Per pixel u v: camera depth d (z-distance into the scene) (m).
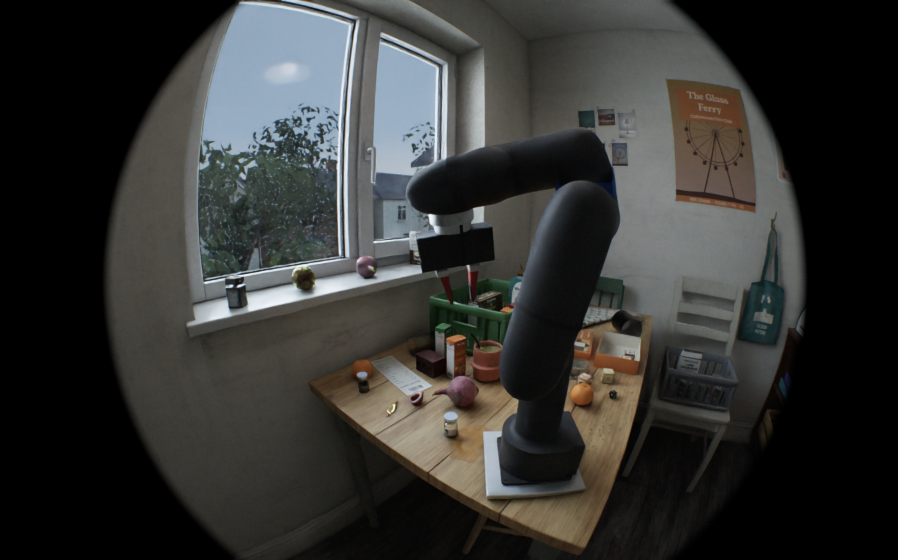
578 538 0.322
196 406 0.520
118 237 0.331
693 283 1.235
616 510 0.954
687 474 1.022
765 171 0.869
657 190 1.327
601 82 1.368
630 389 0.725
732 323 1.076
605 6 0.999
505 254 1.627
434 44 1.181
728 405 0.847
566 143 0.347
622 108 1.338
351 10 0.805
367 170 1.032
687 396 0.985
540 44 1.519
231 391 0.606
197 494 0.470
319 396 0.735
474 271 0.559
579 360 0.868
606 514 0.946
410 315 1.113
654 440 1.355
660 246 1.372
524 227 1.774
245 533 0.575
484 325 0.907
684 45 0.959
